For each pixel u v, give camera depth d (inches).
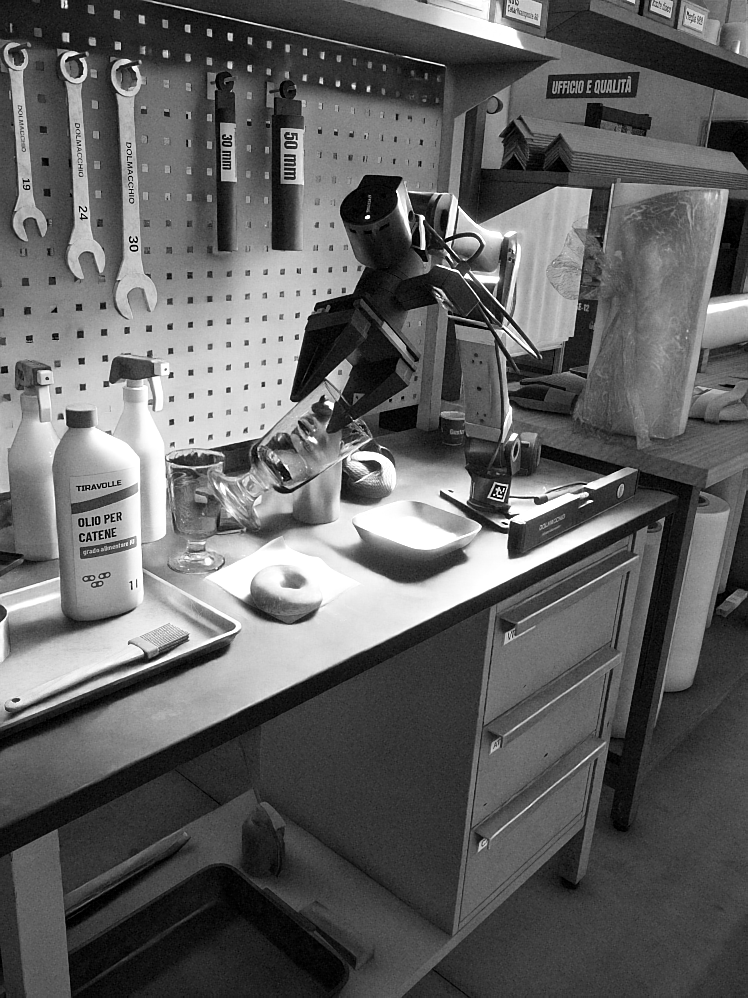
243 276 56.28
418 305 35.49
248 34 51.73
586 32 75.51
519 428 76.58
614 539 55.72
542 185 72.18
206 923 57.32
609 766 79.84
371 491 56.49
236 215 52.09
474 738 52.40
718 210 67.72
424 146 65.44
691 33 79.49
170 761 31.93
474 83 64.05
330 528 52.33
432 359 72.24
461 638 51.44
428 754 55.38
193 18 48.85
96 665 35.45
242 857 62.04
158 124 49.03
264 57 52.98
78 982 51.94
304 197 58.24
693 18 78.82
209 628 39.83
